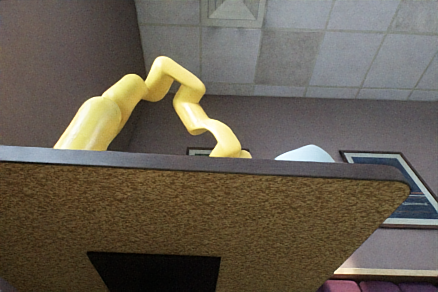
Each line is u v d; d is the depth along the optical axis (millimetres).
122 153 306
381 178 298
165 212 352
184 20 2328
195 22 2338
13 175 303
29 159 291
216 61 2587
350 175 299
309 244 408
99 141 542
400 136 2374
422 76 2668
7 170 297
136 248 428
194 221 366
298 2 2211
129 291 558
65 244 423
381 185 304
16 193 328
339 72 2645
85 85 1413
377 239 1583
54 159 293
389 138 2347
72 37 1268
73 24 1274
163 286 478
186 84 811
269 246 415
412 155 2179
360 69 2619
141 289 483
